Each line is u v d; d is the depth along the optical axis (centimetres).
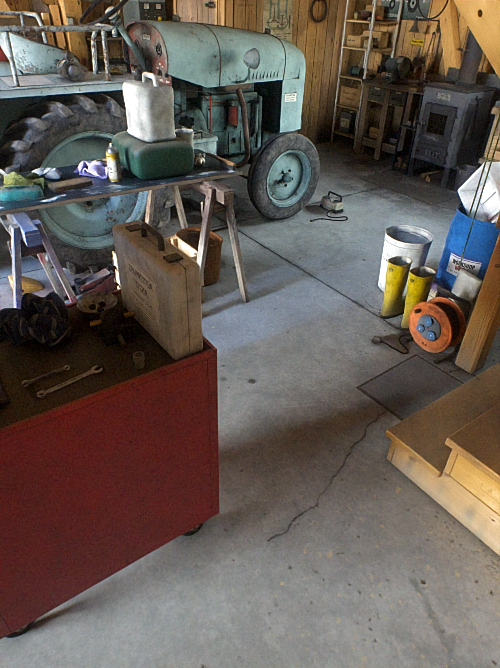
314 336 290.3
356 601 163.8
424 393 250.5
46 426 111.7
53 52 311.4
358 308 318.0
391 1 589.5
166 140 258.6
